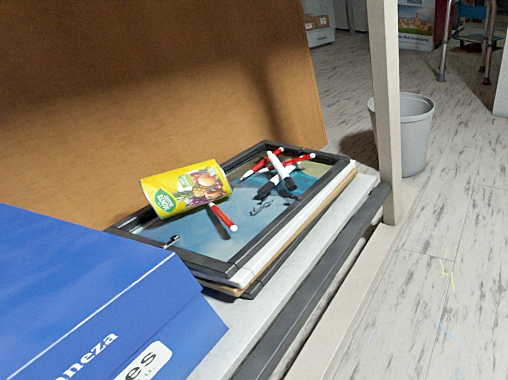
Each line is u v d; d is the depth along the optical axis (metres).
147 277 0.272
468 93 2.183
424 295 0.750
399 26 3.338
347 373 0.590
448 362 0.621
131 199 0.525
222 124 0.671
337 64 2.612
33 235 0.298
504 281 0.803
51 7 0.393
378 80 0.568
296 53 0.860
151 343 0.290
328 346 0.536
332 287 0.750
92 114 0.453
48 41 0.396
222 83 0.652
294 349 0.621
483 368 0.616
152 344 0.291
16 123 0.383
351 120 1.623
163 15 0.519
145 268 0.276
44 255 0.280
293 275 0.462
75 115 0.435
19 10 0.368
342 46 3.285
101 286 0.258
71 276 0.264
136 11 0.481
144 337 0.280
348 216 0.592
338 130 1.507
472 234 0.946
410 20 3.283
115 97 0.476
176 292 0.302
